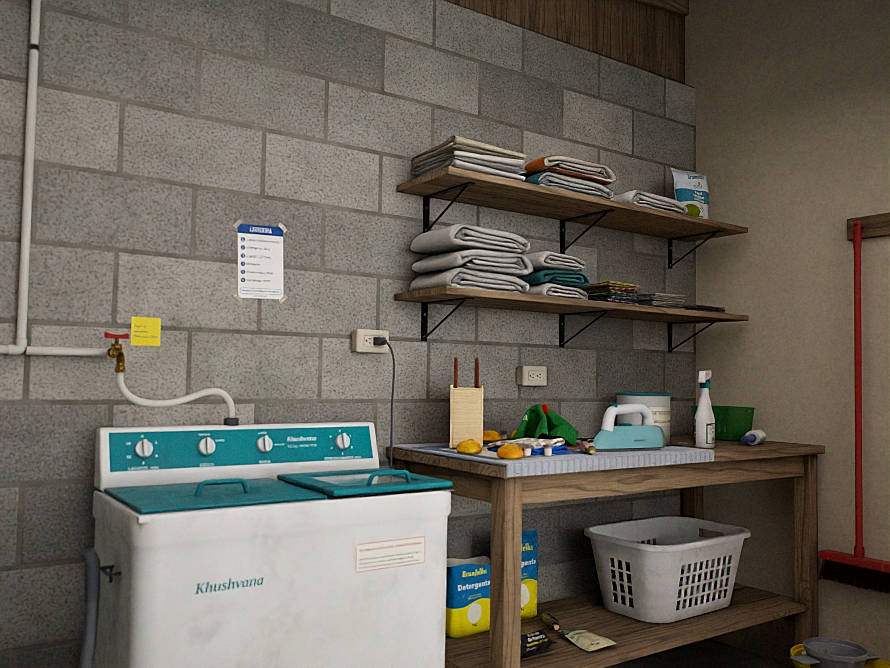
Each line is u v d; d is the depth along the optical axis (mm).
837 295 2929
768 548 3115
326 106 2446
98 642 1825
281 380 2329
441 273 2455
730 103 3348
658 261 3315
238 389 2253
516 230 2871
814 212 3017
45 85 1992
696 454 2465
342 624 1826
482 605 2485
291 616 1755
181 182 2181
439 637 1981
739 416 3046
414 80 2636
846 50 2941
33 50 1955
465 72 2761
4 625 1901
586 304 2643
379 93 2558
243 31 2297
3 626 1899
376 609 1879
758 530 3154
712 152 3413
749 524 3189
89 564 1661
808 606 2846
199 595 1640
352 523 1843
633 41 3360
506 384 2820
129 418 2081
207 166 2223
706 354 3393
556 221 2987
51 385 1976
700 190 3181
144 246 2117
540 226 2939
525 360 2876
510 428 2825
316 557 1794
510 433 2824
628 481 2346
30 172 1942
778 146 3154
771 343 3142
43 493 1959
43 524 1956
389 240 2559
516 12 2985
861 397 2772
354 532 1852
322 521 1799
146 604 1587
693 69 3515
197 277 2196
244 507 1705
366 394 2492
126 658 1608
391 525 1910
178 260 2167
